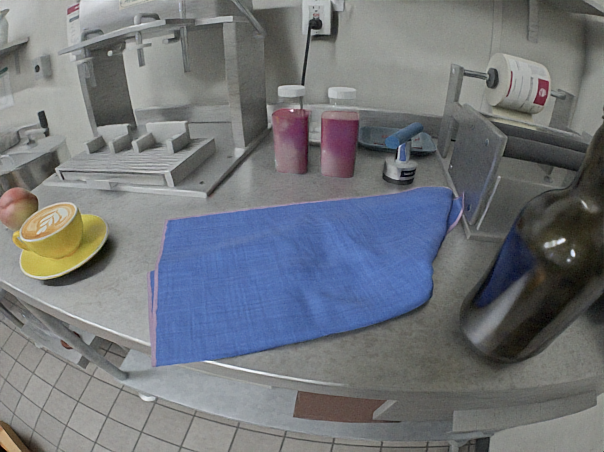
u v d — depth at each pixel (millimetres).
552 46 496
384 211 414
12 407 640
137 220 414
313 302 291
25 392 750
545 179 506
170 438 758
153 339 250
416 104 717
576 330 235
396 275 302
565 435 332
